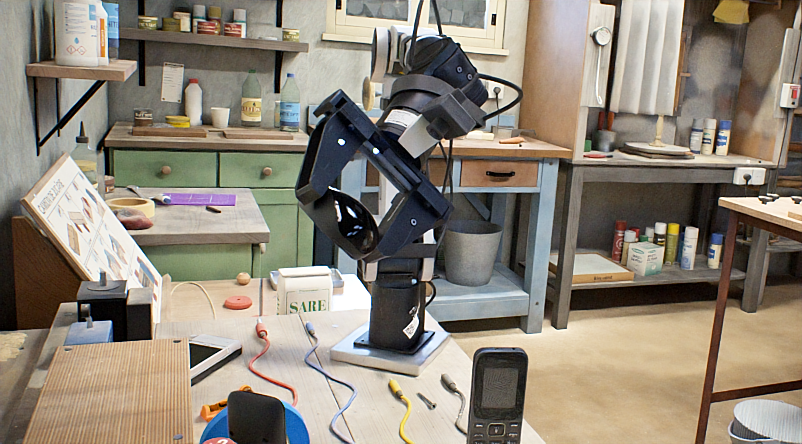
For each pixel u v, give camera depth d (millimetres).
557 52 3483
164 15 3098
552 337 3451
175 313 1370
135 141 2640
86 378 708
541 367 3102
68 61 1421
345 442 793
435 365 1009
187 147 2716
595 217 4216
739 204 2272
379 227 628
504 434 755
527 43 3779
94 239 1206
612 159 3495
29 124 1418
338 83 3459
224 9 3189
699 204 4420
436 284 3455
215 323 1087
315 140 610
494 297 3348
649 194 4337
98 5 1517
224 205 1831
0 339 960
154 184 2713
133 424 634
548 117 3570
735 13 3790
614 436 2573
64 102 1866
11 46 1262
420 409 881
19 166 1326
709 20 4020
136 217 1538
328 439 796
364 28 3472
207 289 1514
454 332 3408
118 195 1847
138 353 773
